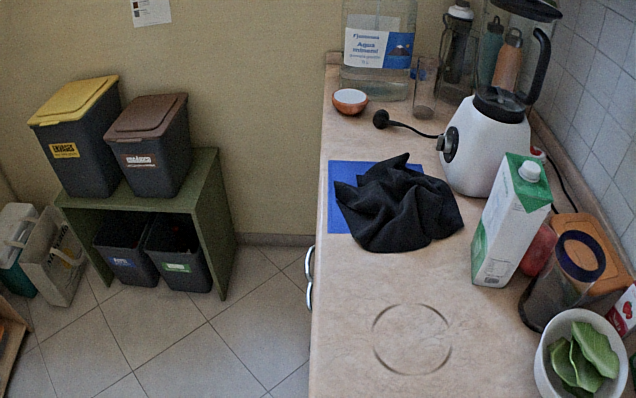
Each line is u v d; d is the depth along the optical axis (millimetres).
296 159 1429
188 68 1165
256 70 1179
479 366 448
